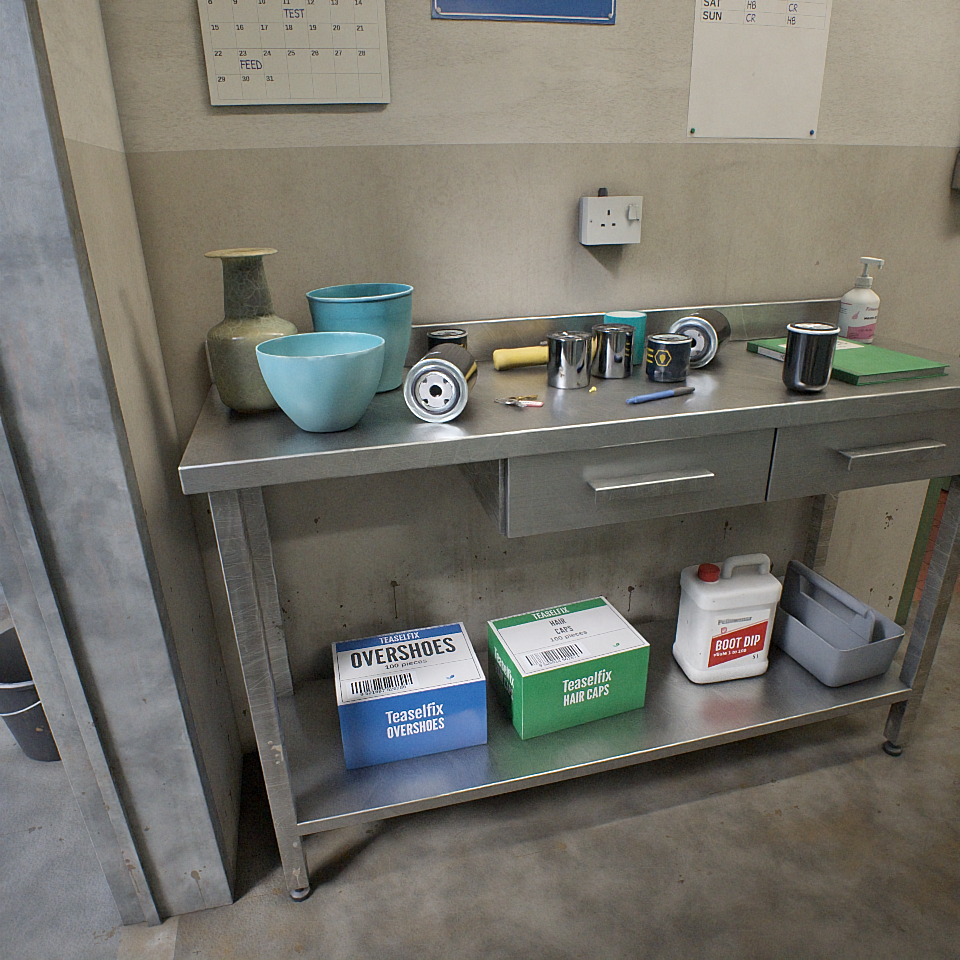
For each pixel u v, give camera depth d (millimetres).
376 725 1302
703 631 1479
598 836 1405
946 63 1413
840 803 1456
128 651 1038
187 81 1116
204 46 1097
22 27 730
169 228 1191
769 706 1457
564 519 1094
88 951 1196
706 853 1359
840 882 1286
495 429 1001
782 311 1519
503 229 1329
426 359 1016
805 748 1606
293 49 1129
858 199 1483
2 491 908
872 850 1346
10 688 1481
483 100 1235
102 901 1287
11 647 1686
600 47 1247
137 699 1072
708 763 1576
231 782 1434
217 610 1485
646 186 1364
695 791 1503
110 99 1067
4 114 756
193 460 916
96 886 1316
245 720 1607
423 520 1522
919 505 1870
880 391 1137
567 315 1406
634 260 1415
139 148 1135
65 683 1020
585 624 1480
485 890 1301
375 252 1289
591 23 1228
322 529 1473
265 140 1176
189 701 1153
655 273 1437
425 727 1332
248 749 1639
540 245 1358
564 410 1077
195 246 1212
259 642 1057
